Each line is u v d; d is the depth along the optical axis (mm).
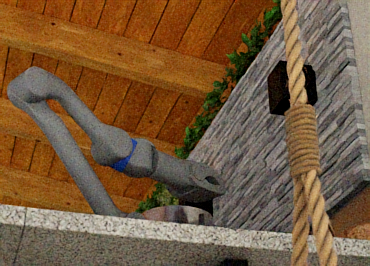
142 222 1160
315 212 964
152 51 3398
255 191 2593
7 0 3267
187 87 3383
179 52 3442
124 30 3384
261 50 2784
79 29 3340
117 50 3347
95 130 1593
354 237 1381
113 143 1589
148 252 1209
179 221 1875
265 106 2610
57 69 3689
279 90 2187
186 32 3309
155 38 3375
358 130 1938
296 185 1028
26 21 3281
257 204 2561
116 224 1147
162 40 3381
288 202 2317
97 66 3333
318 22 2261
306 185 996
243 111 2823
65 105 1570
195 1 3121
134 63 3342
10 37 3225
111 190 4787
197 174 1731
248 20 3181
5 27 3237
